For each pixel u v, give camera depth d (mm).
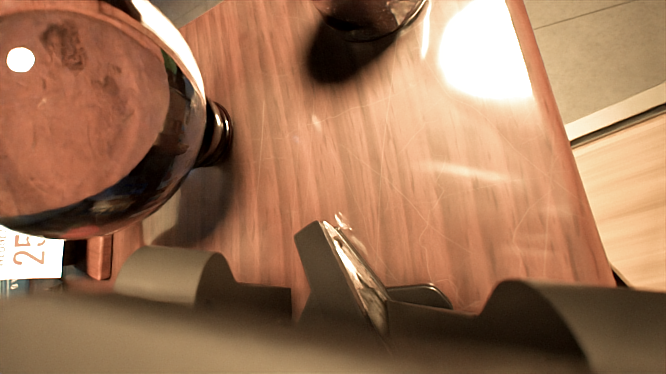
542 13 604
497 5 93
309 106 132
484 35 95
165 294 50
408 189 104
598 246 77
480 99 94
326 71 128
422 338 67
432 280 98
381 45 114
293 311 128
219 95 168
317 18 133
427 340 65
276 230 137
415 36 107
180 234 179
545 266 82
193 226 173
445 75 100
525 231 85
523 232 85
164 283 52
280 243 135
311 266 100
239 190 153
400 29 110
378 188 111
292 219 132
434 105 102
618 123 529
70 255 240
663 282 152
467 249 93
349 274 96
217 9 175
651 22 515
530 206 85
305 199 129
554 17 592
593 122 469
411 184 104
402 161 106
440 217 98
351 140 119
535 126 85
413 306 72
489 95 93
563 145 82
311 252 103
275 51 146
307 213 128
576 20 572
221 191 161
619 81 532
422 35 106
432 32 104
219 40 172
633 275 158
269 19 150
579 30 569
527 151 86
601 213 167
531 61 87
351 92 120
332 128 124
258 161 147
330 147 124
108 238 224
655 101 433
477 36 96
